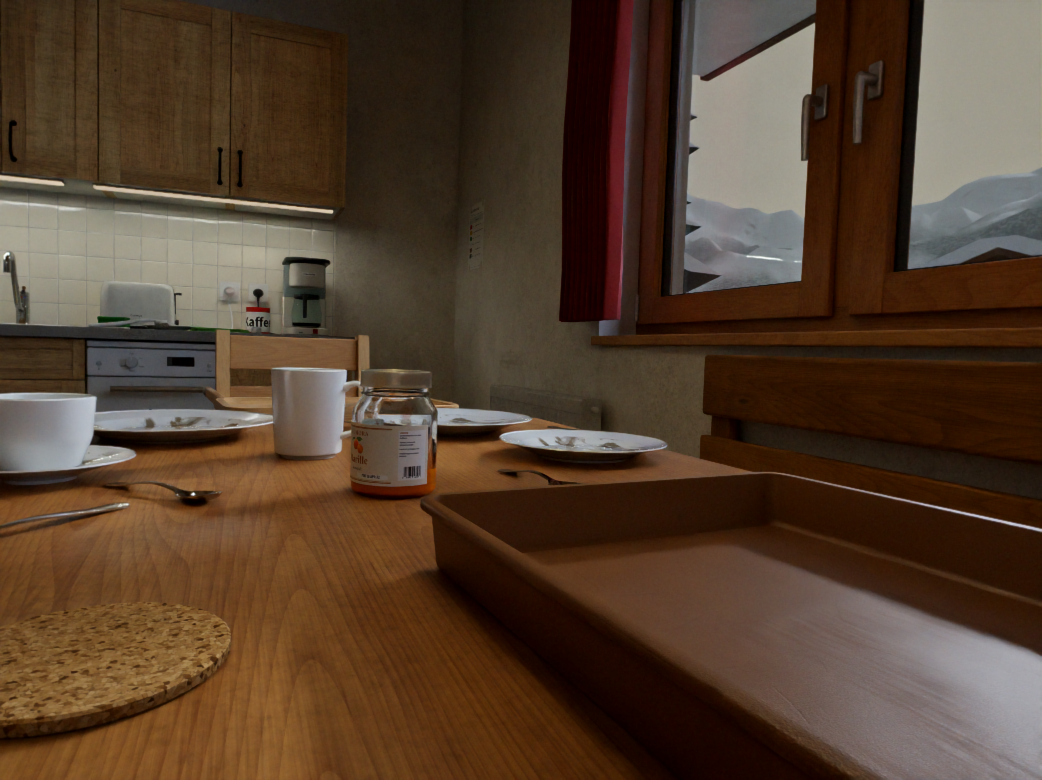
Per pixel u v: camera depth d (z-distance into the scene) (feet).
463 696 0.801
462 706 0.779
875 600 1.132
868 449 3.993
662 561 1.309
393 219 10.981
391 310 11.060
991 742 0.715
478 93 10.453
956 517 1.269
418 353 11.272
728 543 1.452
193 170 8.902
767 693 0.805
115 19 8.451
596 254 6.380
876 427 3.692
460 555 1.127
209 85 8.911
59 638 0.875
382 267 10.963
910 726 0.742
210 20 8.846
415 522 1.596
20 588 1.099
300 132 9.367
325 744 0.696
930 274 4.036
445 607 1.076
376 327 10.986
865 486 3.753
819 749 0.482
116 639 0.877
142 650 0.848
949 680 0.853
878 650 0.935
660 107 6.613
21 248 9.119
